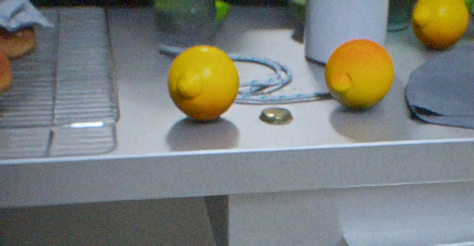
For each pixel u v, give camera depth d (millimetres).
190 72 750
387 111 827
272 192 771
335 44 930
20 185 709
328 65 806
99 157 713
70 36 1020
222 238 838
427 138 769
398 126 793
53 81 817
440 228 819
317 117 807
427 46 1030
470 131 788
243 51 988
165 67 926
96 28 986
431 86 862
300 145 746
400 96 867
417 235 805
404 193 797
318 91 873
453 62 913
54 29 977
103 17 1031
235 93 774
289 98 840
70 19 1087
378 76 795
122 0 1183
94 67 919
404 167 772
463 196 811
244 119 797
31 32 860
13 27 825
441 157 775
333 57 803
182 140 747
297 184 759
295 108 827
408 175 776
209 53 760
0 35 833
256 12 1148
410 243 791
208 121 789
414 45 1032
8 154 709
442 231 814
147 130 765
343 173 763
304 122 795
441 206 811
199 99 755
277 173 750
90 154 714
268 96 836
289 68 917
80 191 722
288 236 793
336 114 816
